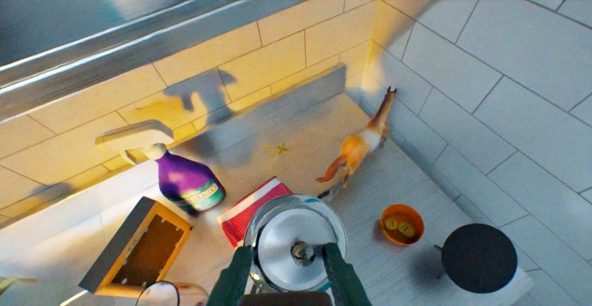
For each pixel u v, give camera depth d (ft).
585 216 1.338
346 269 0.513
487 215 1.914
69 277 1.722
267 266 0.650
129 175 1.827
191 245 1.759
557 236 1.521
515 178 1.575
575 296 1.606
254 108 1.968
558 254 1.571
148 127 1.177
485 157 1.690
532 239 1.677
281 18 1.574
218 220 1.764
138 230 1.328
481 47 1.384
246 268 0.575
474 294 1.463
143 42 0.610
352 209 1.787
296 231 0.657
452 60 1.568
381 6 1.854
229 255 1.701
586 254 1.426
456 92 1.650
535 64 1.212
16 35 0.655
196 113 1.793
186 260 1.709
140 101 1.515
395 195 1.811
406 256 1.598
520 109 1.362
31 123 1.310
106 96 1.394
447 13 1.458
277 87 2.002
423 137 2.129
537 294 1.861
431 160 2.176
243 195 1.919
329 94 2.312
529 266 1.803
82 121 1.430
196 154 2.020
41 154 1.455
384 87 2.266
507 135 1.490
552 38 1.115
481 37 1.361
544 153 1.363
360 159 1.590
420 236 1.549
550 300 1.787
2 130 1.270
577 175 1.280
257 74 1.808
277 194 1.841
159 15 0.585
